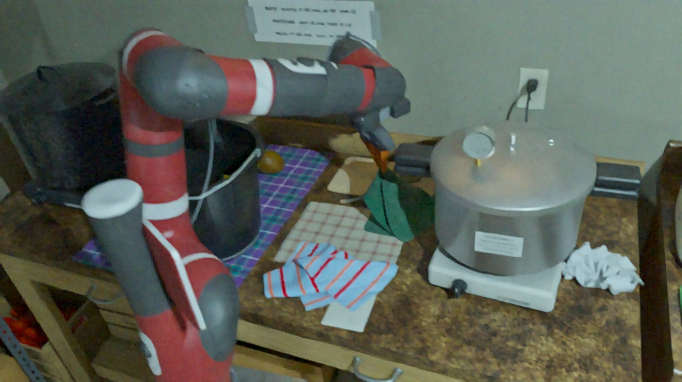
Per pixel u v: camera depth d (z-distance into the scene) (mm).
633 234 1347
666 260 1197
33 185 1663
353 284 1284
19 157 2378
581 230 1376
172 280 802
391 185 1394
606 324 1143
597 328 1137
